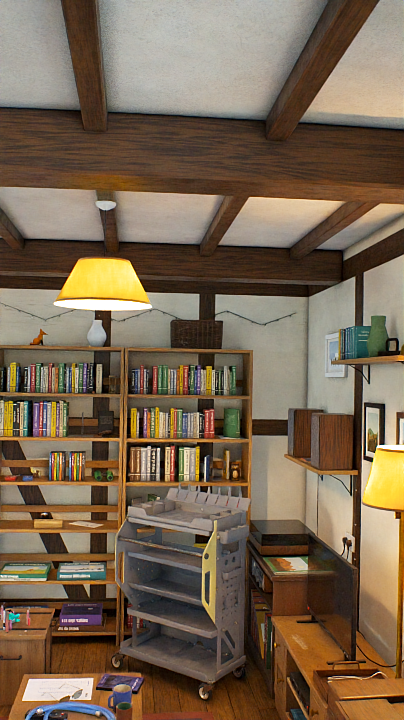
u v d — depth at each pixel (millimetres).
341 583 3146
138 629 4509
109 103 1977
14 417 4490
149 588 4007
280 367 4940
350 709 2106
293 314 4962
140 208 3222
